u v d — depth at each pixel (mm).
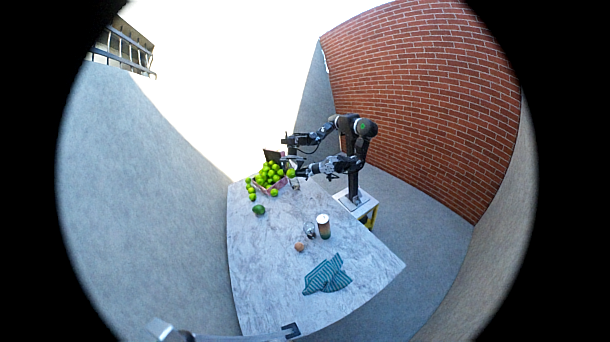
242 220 870
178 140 712
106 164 127
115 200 149
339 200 1220
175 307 173
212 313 295
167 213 405
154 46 300
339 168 707
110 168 145
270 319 336
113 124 150
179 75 836
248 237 735
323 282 425
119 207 160
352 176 999
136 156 288
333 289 396
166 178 482
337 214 729
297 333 270
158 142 468
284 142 710
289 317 339
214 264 560
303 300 394
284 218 805
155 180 391
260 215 874
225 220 1061
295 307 373
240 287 474
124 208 180
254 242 697
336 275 452
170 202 456
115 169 168
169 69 604
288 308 373
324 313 331
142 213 259
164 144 526
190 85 1186
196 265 422
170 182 508
